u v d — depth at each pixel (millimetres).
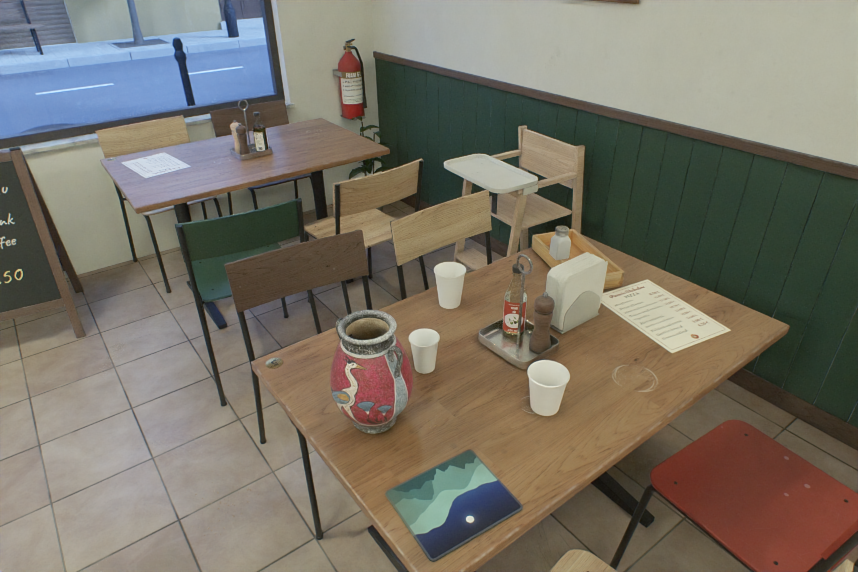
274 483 2036
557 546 1808
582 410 1264
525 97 2891
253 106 3476
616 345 1462
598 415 1250
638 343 1467
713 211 2276
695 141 2243
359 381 1102
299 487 2019
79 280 3141
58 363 2639
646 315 1572
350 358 1103
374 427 1196
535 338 1421
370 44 3840
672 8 2159
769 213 2102
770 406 2326
